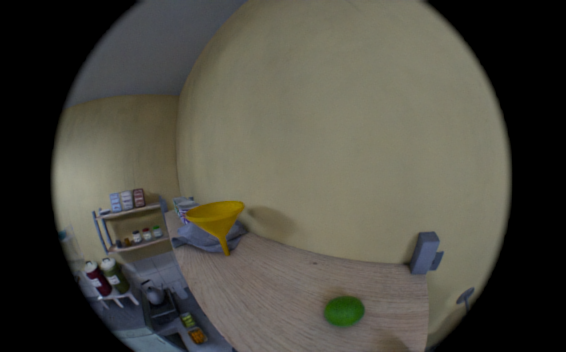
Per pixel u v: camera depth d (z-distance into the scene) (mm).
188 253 233
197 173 616
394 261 139
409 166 125
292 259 219
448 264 62
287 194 262
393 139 134
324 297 121
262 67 255
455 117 56
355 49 127
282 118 243
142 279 588
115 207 504
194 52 577
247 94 298
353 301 80
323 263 194
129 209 632
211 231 203
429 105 85
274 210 290
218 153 425
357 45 122
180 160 947
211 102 442
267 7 196
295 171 243
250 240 307
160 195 988
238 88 320
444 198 88
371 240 167
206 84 482
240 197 369
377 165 155
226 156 391
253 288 151
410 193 127
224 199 438
